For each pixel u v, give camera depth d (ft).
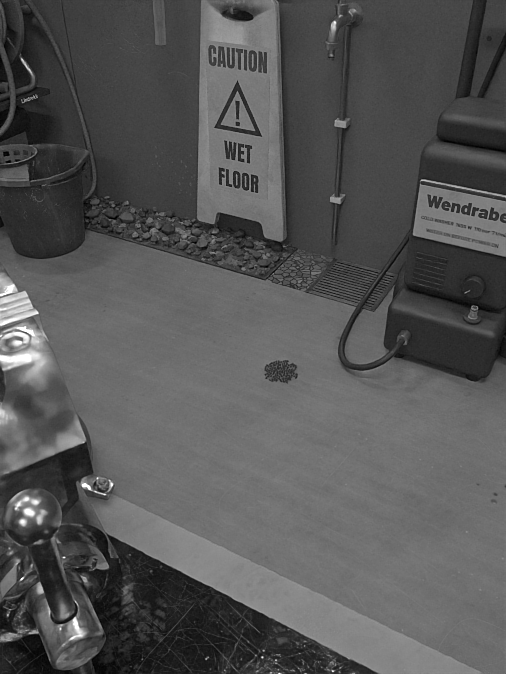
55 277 6.245
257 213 6.289
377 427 4.607
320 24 5.320
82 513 2.796
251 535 3.907
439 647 3.354
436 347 4.922
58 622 2.526
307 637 3.404
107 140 7.105
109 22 6.298
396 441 4.498
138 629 3.450
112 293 6.012
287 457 4.395
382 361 4.828
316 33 5.374
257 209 6.266
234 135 5.984
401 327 4.983
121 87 6.637
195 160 6.664
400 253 6.070
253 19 5.355
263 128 5.803
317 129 5.821
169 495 4.153
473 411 4.722
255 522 3.980
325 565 3.740
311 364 5.166
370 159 5.725
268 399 4.851
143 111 6.660
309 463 4.350
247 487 4.196
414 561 3.753
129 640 3.404
